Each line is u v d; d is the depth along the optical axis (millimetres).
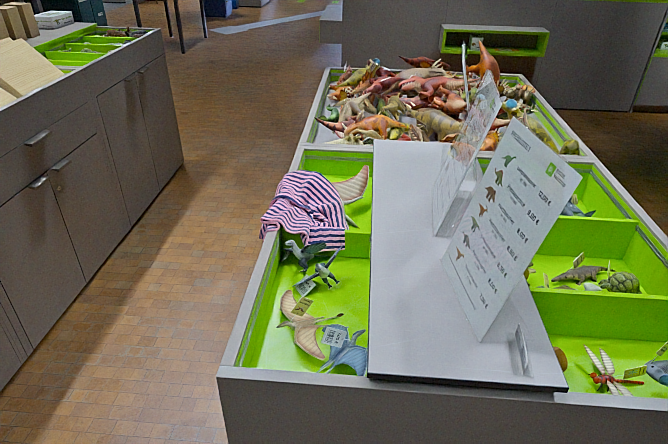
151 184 2810
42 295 1897
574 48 4072
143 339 1947
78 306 2102
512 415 706
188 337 1960
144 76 2647
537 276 1118
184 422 1634
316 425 758
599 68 4146
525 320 776
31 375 1787
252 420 764
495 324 767
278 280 1029
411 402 708
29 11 2436
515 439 738
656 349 934
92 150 2185
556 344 941
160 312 2080
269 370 722
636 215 1133
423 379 680
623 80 4185
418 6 3986
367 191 1367
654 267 1051
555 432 720
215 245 2505
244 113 4161
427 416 723
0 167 1641
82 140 2104
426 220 1026
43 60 2004
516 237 686
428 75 1864
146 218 2713
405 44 4162
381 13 4039
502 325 766
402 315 781
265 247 987
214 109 4232
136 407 1680
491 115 842
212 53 5909
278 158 3408
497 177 765
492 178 780
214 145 3579
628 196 1196
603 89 4241
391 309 792
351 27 4119
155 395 1723
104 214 2318
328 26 4130
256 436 788
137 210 2654
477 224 798
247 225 2670
